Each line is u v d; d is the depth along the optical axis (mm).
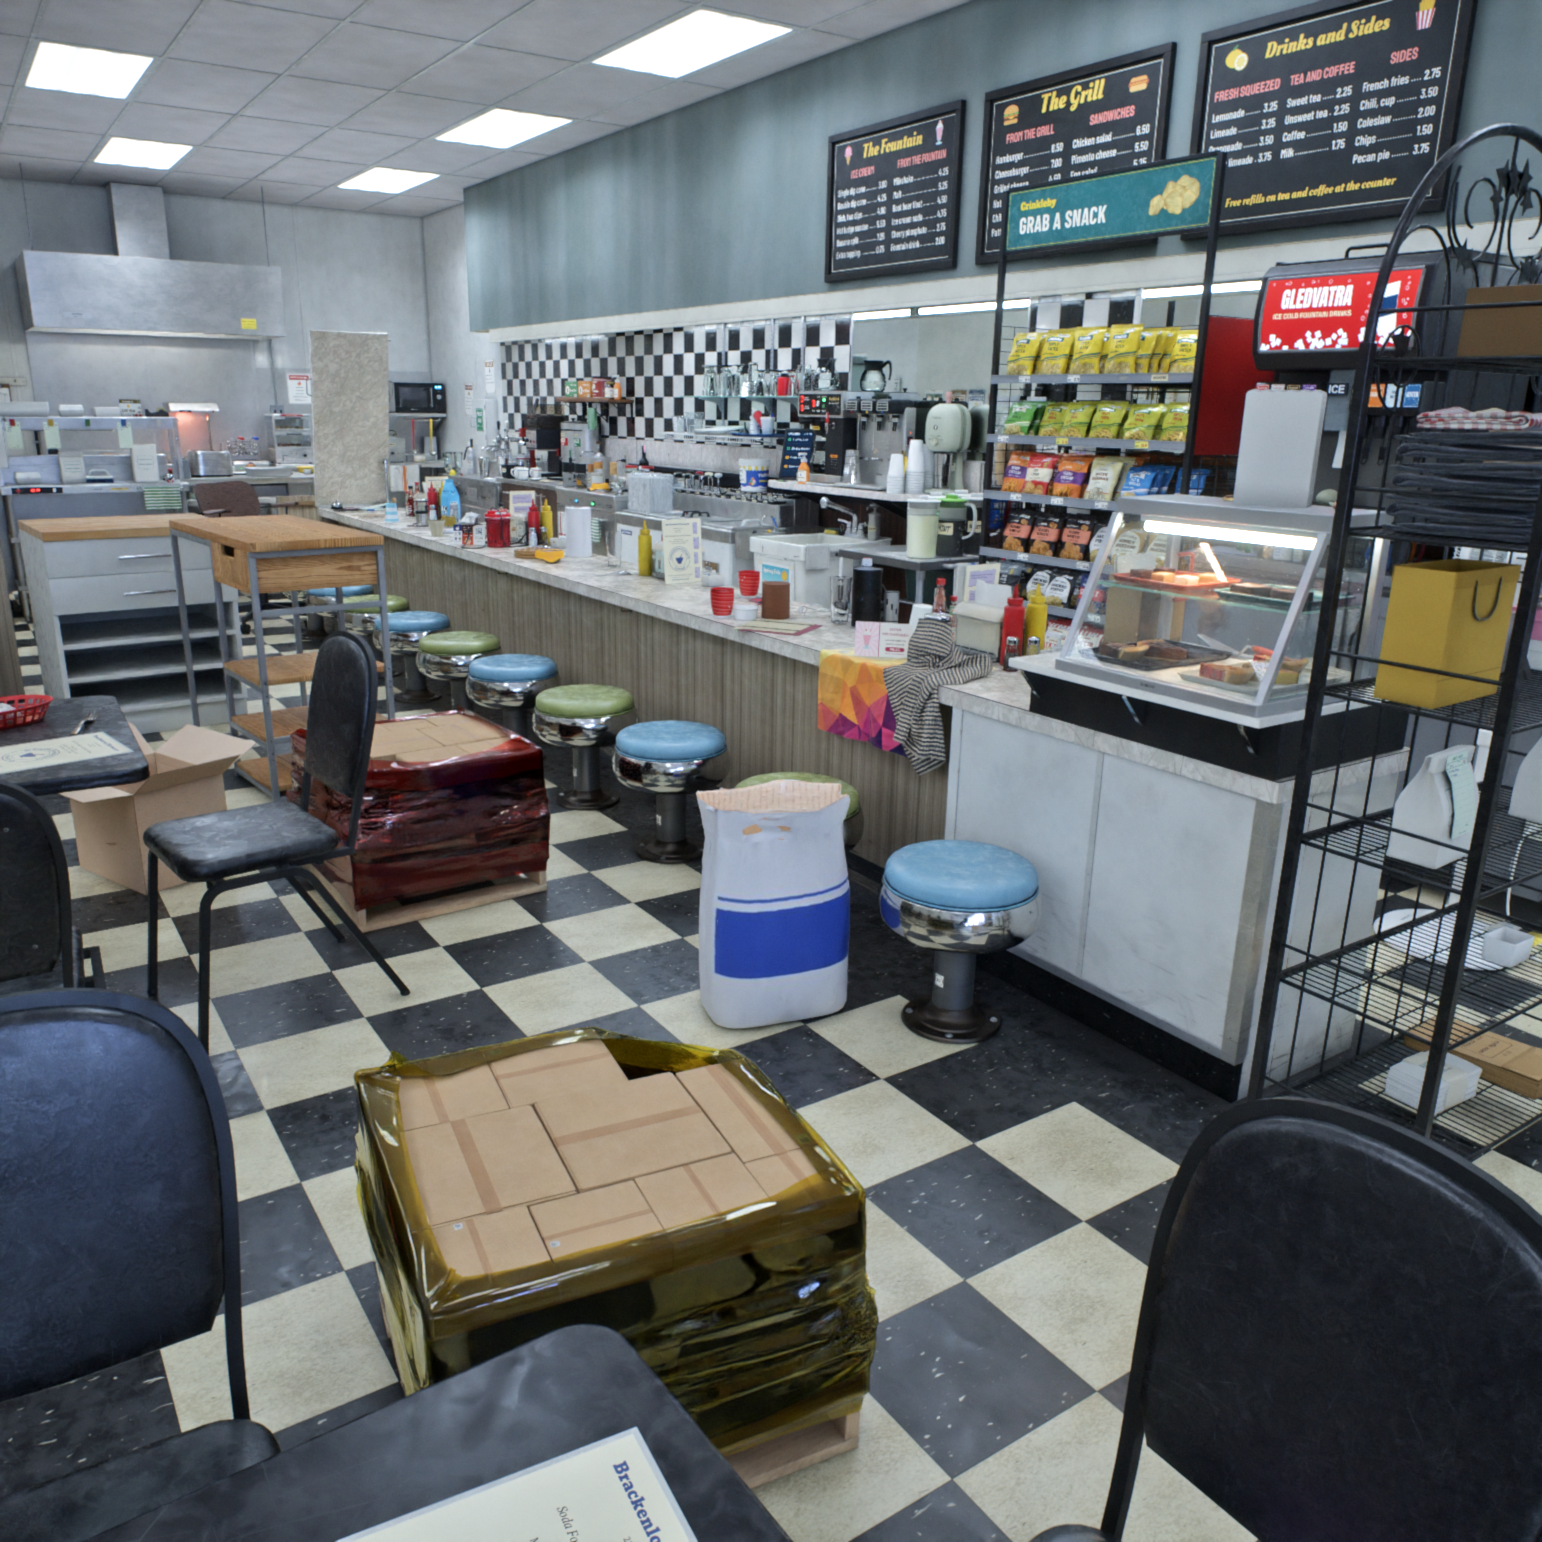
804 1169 1699
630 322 8263
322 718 3118
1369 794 2721
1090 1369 1961
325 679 3110
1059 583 5097
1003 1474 1763
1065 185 4730
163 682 5968
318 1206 2326
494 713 6038
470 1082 1906
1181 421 4518
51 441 8178
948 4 5396
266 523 4999
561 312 9100
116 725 2821
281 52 6305
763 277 6926
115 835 3785
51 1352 1198
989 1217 2329
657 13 5594
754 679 4323
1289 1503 1037
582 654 5482
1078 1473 1767
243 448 11147
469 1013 3073
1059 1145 2561
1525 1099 2760
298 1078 2764
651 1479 862
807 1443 1786
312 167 9432
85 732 2758
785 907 2922
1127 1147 2558
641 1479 862
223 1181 1283
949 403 6015
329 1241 2229
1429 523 2268
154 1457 1209
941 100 5580
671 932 3566
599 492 8274
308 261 11457
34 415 8170
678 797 4113
